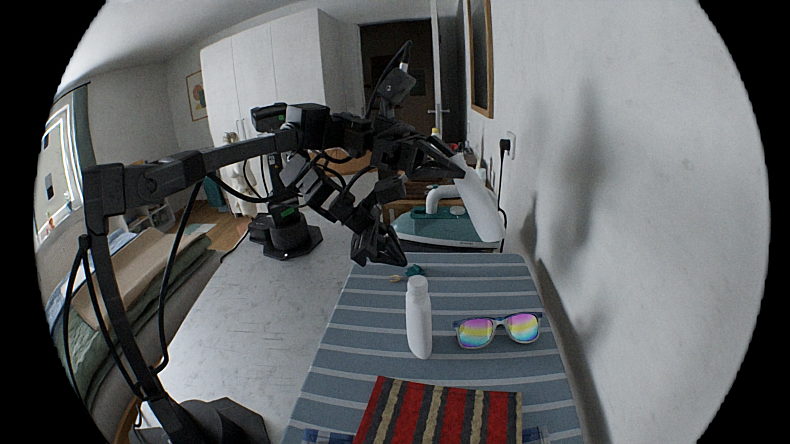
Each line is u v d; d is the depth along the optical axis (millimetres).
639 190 226
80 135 1305
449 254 582
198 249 1200
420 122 4355
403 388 306
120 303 148
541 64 472
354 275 535
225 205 3283
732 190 89
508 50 693
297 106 316
